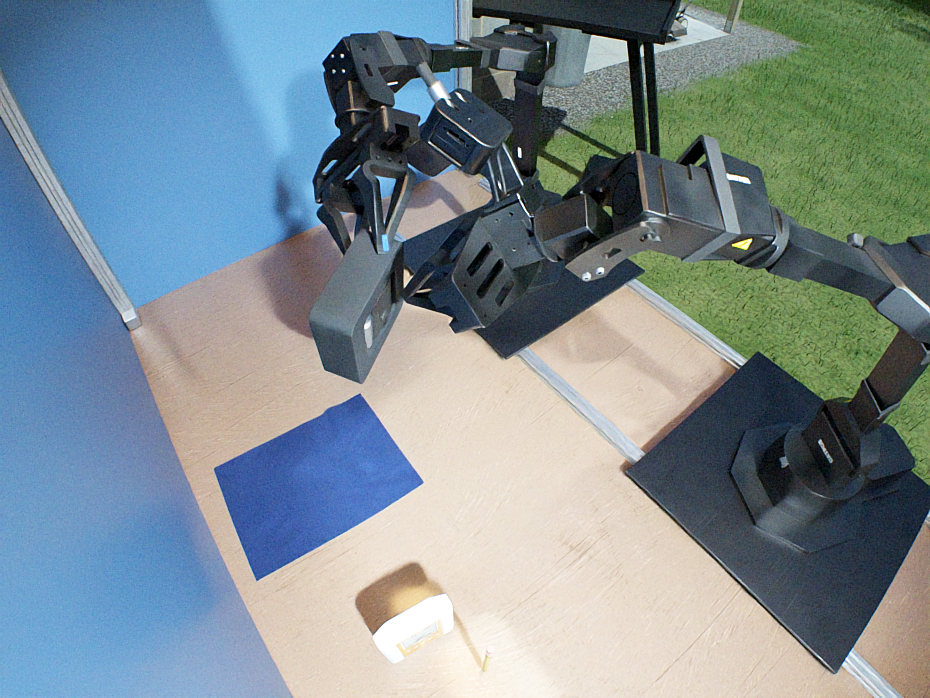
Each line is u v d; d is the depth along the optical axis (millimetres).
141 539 404
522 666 587
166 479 616
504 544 689
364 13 910
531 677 579
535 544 689
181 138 850
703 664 579
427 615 534
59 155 732
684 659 585
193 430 807
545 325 919
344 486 744
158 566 407
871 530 654
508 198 326
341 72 480
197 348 923
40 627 198
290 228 1121
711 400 810
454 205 1212
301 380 874
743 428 774
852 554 633
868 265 354
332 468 761
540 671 583
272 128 949
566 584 652
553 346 922
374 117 417
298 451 783
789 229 321
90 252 843
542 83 745
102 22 656
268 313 980
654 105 2503
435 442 795
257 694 445
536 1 2094
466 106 314
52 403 368
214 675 374
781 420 782
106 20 658
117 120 761
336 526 705
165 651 316
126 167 818
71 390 431
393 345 925
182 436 799
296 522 708
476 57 604
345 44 460
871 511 673
